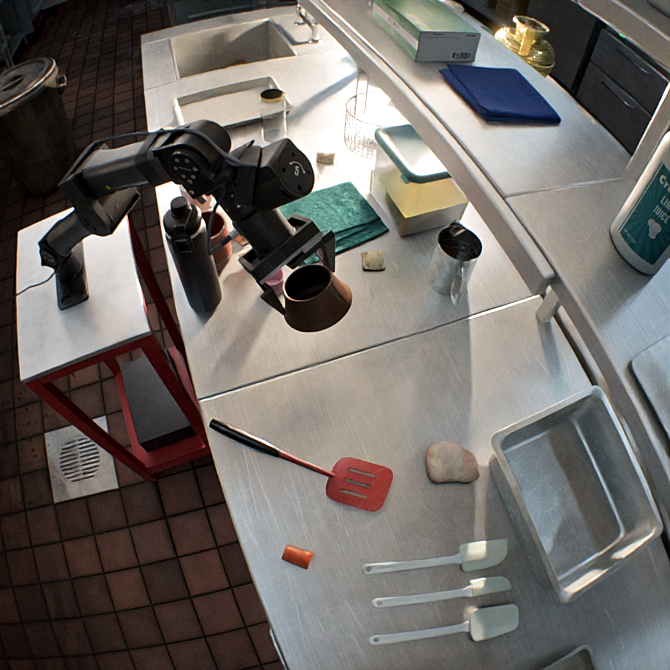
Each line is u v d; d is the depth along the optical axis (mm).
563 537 735
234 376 872
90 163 573
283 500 765
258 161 495
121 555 1468
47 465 1607
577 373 905
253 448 807
